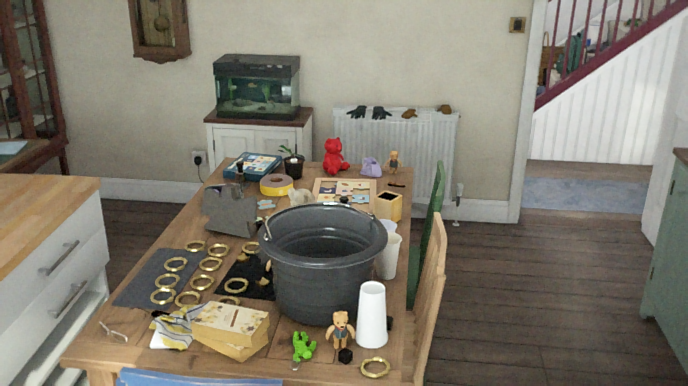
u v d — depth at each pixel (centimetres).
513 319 309.0
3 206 207.7
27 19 369.9
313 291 170.8
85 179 229.1
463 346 289.4
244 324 165.4
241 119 366.2
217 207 224.4
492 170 394.4
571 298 326.4
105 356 165.6
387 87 381.9
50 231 197.8
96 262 233.9
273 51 382.0
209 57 388.6
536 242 381.9
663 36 461.6
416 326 222.2
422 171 387.3
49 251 200.0
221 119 366.2
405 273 204.9
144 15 382.2
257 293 193.2
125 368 142.1
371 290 166.8
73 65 402.1
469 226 400.8
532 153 509.3
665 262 286.1
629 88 479.4
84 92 408.6
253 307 186.7
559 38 559.4
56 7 388.3
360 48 374.6
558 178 473.3
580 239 385.8
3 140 318.0
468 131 386.4
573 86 482.6
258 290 194.8
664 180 368.3
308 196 214.8
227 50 385.4
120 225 398.6
